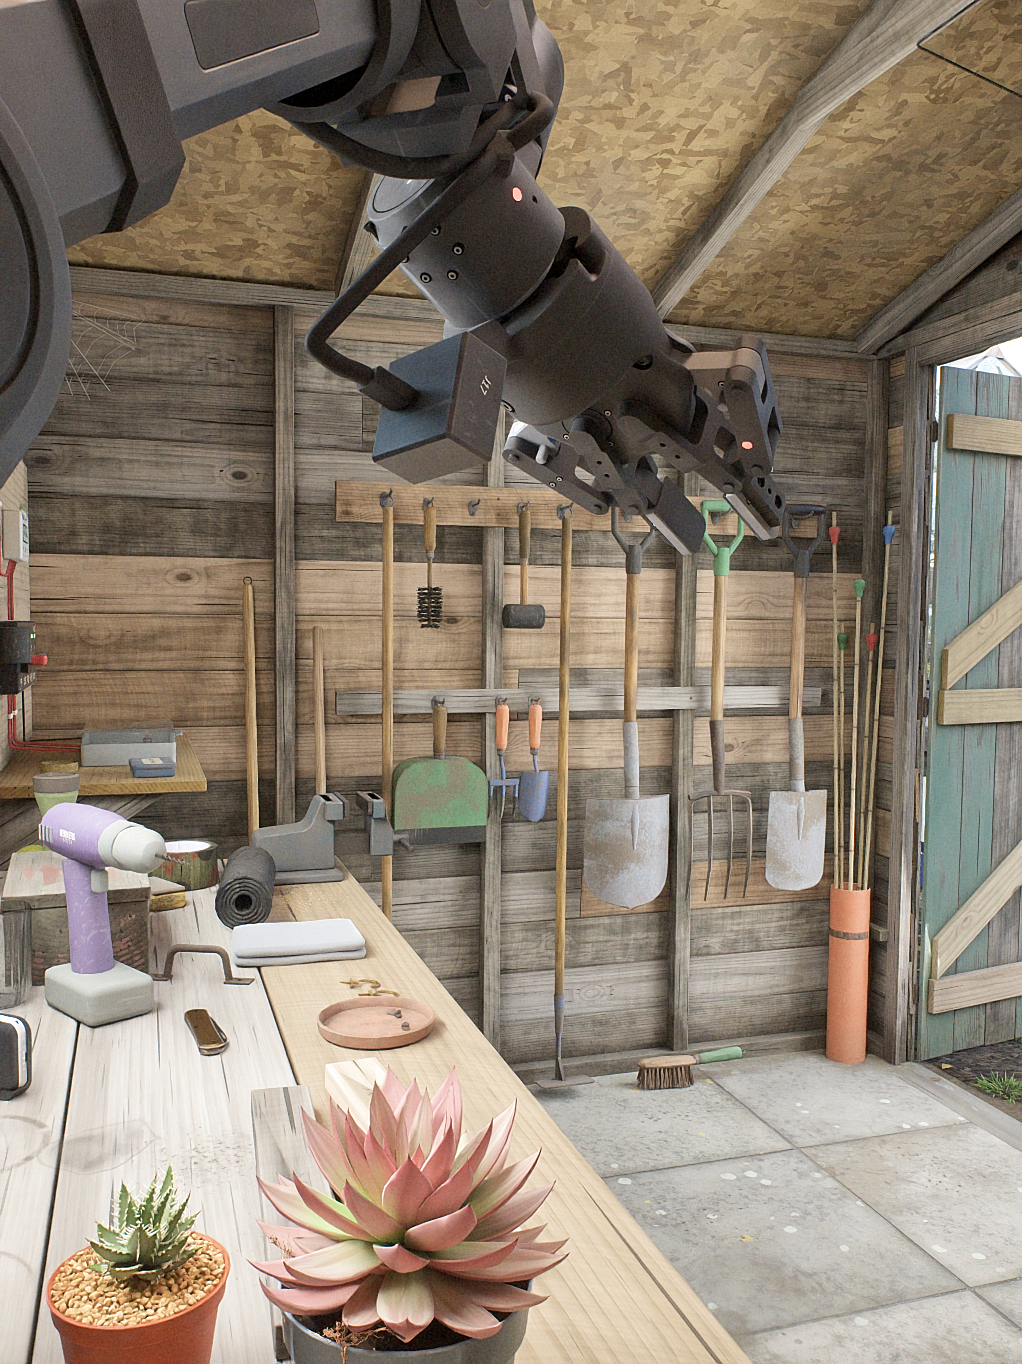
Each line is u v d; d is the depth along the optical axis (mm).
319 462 2868
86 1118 920
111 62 208
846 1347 1994
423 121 380
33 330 169
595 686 3137
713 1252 2290
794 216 2683
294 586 2872
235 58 249
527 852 3111
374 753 2963
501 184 407
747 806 3157
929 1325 2058
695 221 2672
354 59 311
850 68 2083
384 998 1174
